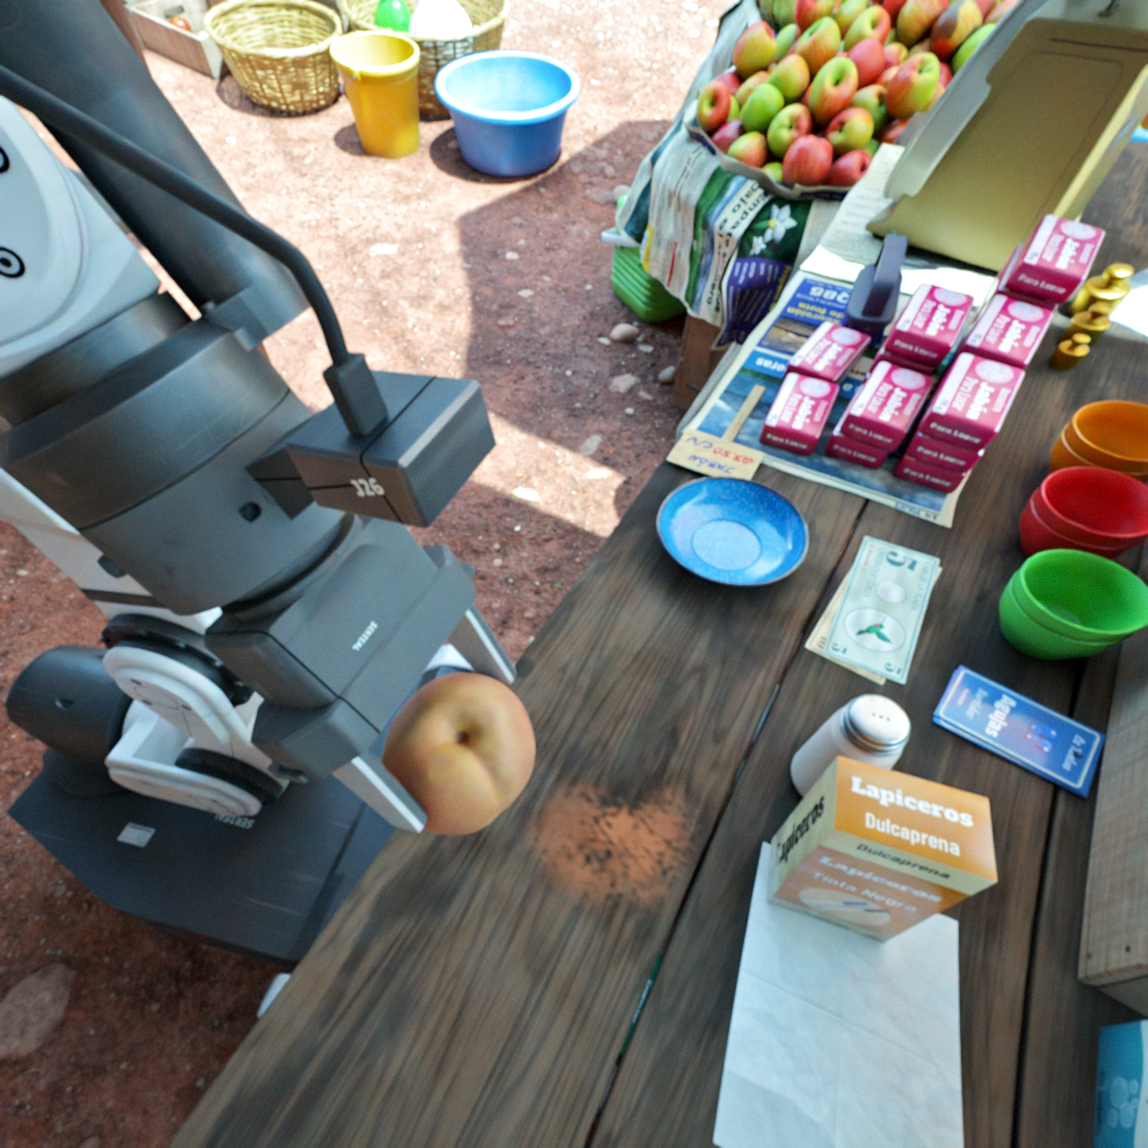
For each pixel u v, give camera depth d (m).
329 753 0.282
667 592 0.679
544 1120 0.445
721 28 2.164
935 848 0.389
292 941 0.991
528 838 0.539
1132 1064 0.444
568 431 1.876
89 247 0.212
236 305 0.243
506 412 1.925
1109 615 0.620
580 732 0.591
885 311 0.881
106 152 0.160
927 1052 0.468
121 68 0.219
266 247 0.165
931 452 0.728
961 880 0.392
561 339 2.121
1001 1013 0.482
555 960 0.492
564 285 2.288
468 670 1.212
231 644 0.271
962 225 0.970
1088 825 0.554
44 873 1.221
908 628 0.653
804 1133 0.444
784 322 0.939
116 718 1.004
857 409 0.744
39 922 1.179
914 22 1.473
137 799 1.110
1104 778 0.565
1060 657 0.616
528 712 0.601
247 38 3.001
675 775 0.569
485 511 1.708
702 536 0.716
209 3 3.241
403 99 2.612
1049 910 0.519
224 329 0.241
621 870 0.526
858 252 1.030
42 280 0.192
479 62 2.736
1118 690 0.609
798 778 0.552
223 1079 0.459
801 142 1.344
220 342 0.235
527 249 2.405
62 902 1.194
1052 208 0.910
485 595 1.554
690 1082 0.455
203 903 1.022
